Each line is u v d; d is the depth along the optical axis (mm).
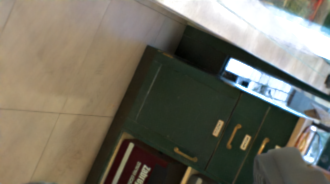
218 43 3445
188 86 3023
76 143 2995
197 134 2989
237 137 2910
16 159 2591
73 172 3105
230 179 2909
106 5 2672
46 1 2290
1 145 2450
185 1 1132
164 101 3063
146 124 3090
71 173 3090
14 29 2200
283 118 2838
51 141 2776
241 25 1473
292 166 141
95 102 2978
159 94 3076
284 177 138
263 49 1734
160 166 3085
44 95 2559
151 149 3215
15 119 2456
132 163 3149
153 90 3089
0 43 2167
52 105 2649
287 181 136
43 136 2700
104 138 3245
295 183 134
